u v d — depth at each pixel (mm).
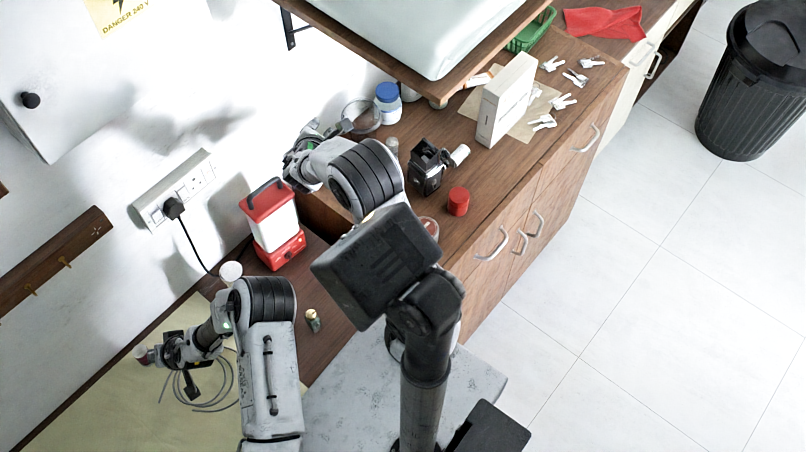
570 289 2550
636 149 2899
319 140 1291
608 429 2279
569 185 2214
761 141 2724
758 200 2769
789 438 2270
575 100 1846
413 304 546
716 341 2448
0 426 1362
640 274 2586
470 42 1086
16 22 803
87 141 1120
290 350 985
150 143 1242
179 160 1334
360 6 1087
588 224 2700
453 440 967
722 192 2788
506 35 1131
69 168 1123
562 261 2612
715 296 2541
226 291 1059
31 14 813
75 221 1194
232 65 1299
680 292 2548
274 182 1454
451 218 1649
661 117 2993
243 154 1495
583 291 2546
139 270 1435
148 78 1019
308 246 1695
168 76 1050
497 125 1694
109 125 1139
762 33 2428
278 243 1586
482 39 1117
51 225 1163
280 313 991
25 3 799
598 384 2360
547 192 1986
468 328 2240
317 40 1472
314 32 1447
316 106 1621
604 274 2584
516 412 2306
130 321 1516
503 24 1145
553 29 1993
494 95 1595
